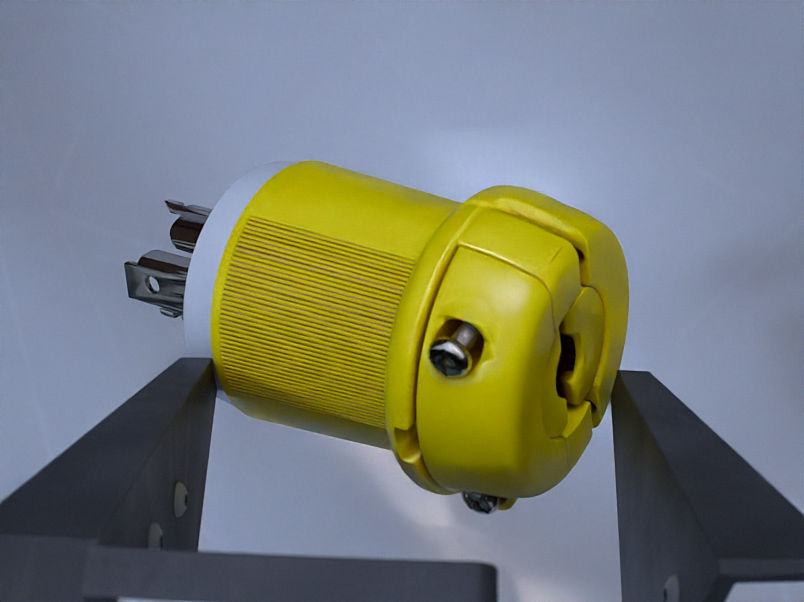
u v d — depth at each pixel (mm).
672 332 610
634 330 611
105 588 159
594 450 596
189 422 235
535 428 236
